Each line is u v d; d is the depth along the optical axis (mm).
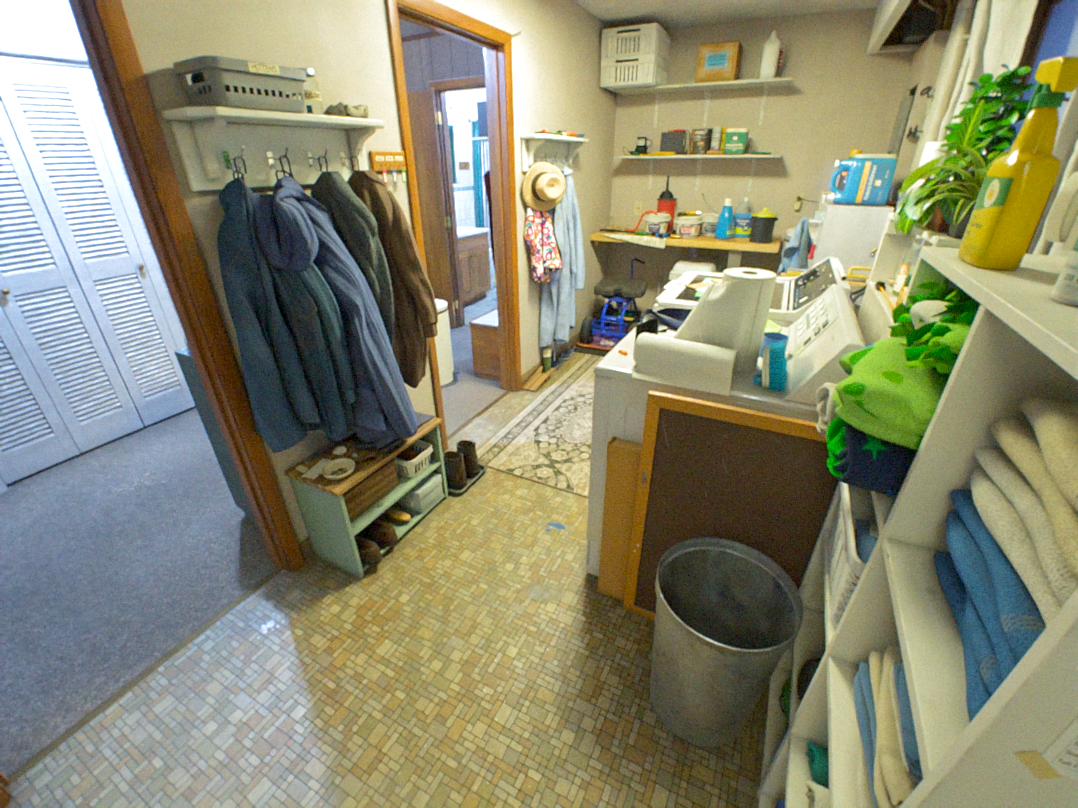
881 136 3182
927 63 2508
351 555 1781
